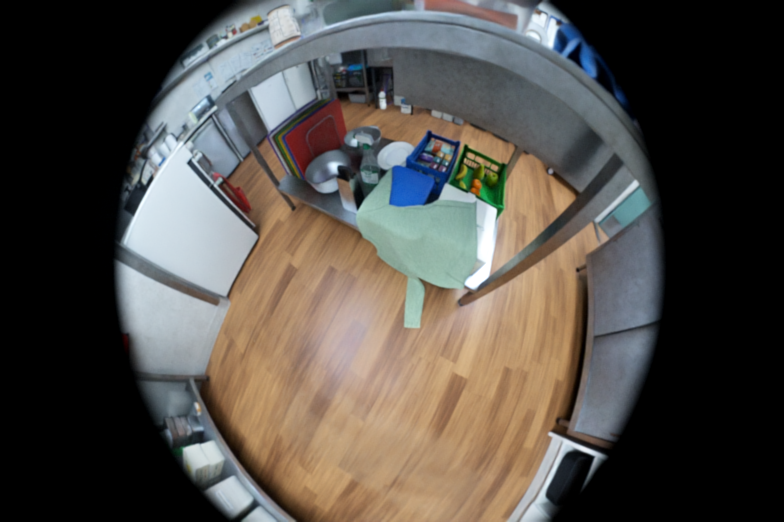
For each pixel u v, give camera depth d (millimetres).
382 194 673
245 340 790
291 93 1773
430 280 680
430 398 671
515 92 153
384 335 802
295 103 1949
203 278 664
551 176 1251
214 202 618
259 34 865
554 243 240
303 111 725
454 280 619
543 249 271
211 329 737
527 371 653
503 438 526
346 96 2129
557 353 652
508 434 530
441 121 1580
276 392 681
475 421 596
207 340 703
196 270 602
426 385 698
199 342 633
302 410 652
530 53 63
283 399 668
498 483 402
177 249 446
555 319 734
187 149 339
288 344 790
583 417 308
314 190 865
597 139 97
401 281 903
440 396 671
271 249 1032
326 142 860
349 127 1595
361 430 620
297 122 675
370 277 920
